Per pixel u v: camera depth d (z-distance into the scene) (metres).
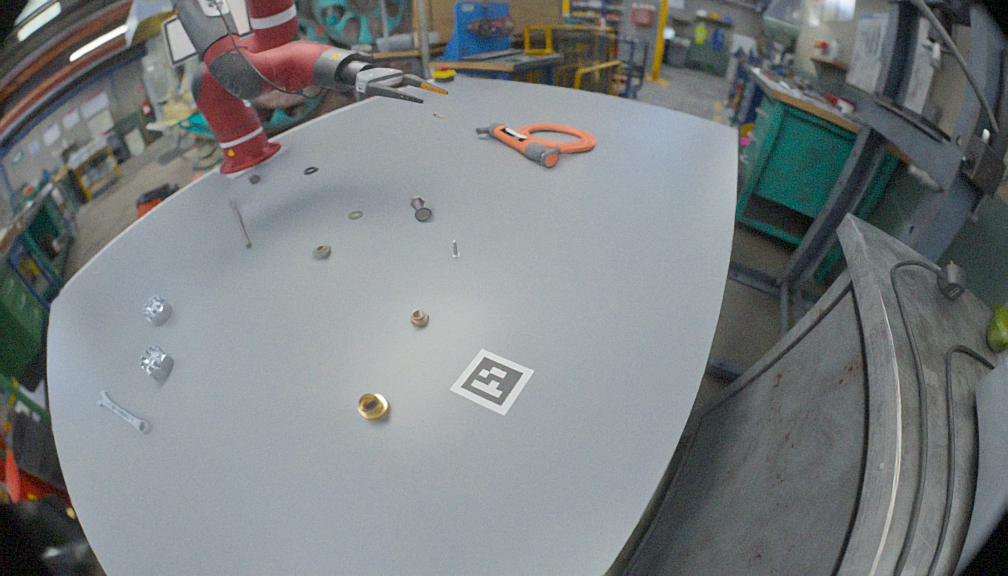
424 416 0.310
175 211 0.641
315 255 0.487
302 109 2.911
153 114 4.487
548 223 0.535
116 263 0.494
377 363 0.353
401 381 0.338
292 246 0.506
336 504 0.235
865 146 0.715
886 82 0.476
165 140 4.467
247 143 0.737
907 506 0.070
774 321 1.196
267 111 2.580
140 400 0.274
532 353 0.364
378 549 0.206
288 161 0.777
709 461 0.545
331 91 3.087
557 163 0.695
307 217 0.567
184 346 0.350
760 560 0.202
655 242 0.502
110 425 0.229
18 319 0.456
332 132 0.919
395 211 0.568
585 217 0.548
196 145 3.186
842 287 0.359
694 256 0.478
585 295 0.425
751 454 0.409
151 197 1.895
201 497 0.206
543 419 0.308
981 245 0.285
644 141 0.813
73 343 0.312
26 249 0.720
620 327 0.387
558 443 0.289
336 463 0.266
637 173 0.670
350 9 2.491
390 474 0.263
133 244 0.546
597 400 0.321
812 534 0.164
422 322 0.386
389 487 0.254
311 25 2.276
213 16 0.273
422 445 0.287
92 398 0.248
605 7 6.950
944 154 0.263
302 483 0.246
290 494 0.235
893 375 0.160
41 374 0.574
